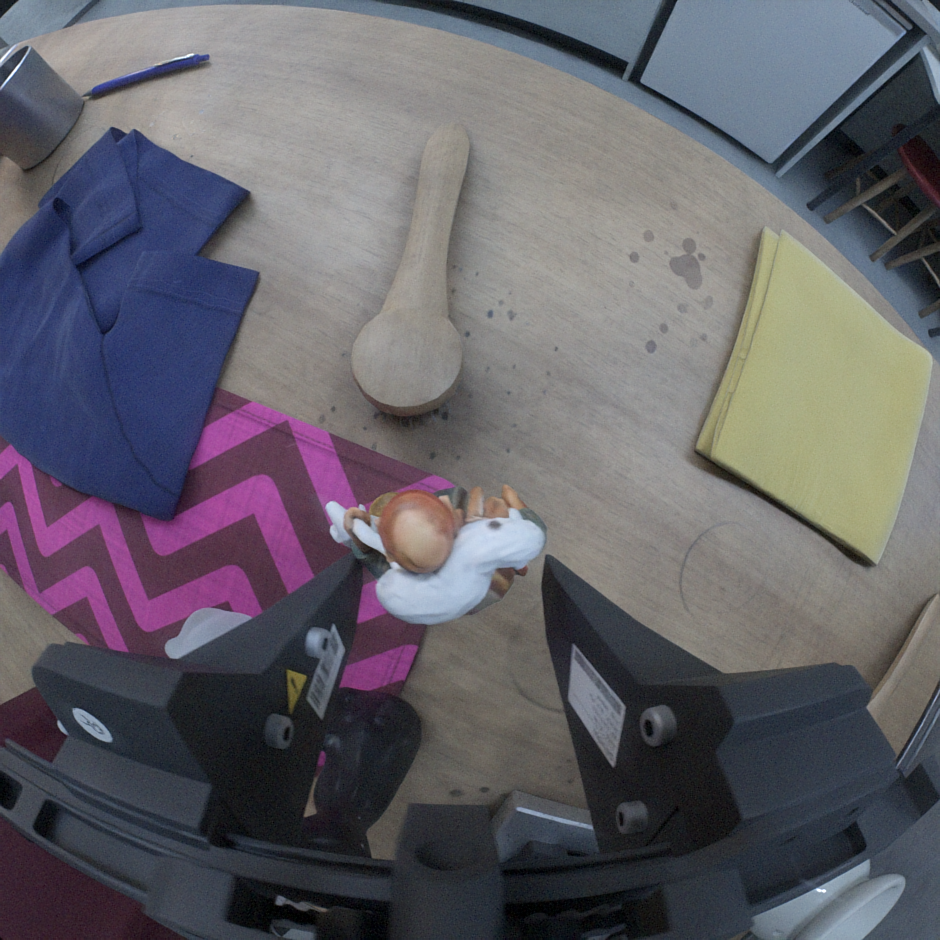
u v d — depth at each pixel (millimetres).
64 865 90
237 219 201
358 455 200
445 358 169
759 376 195
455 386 173
